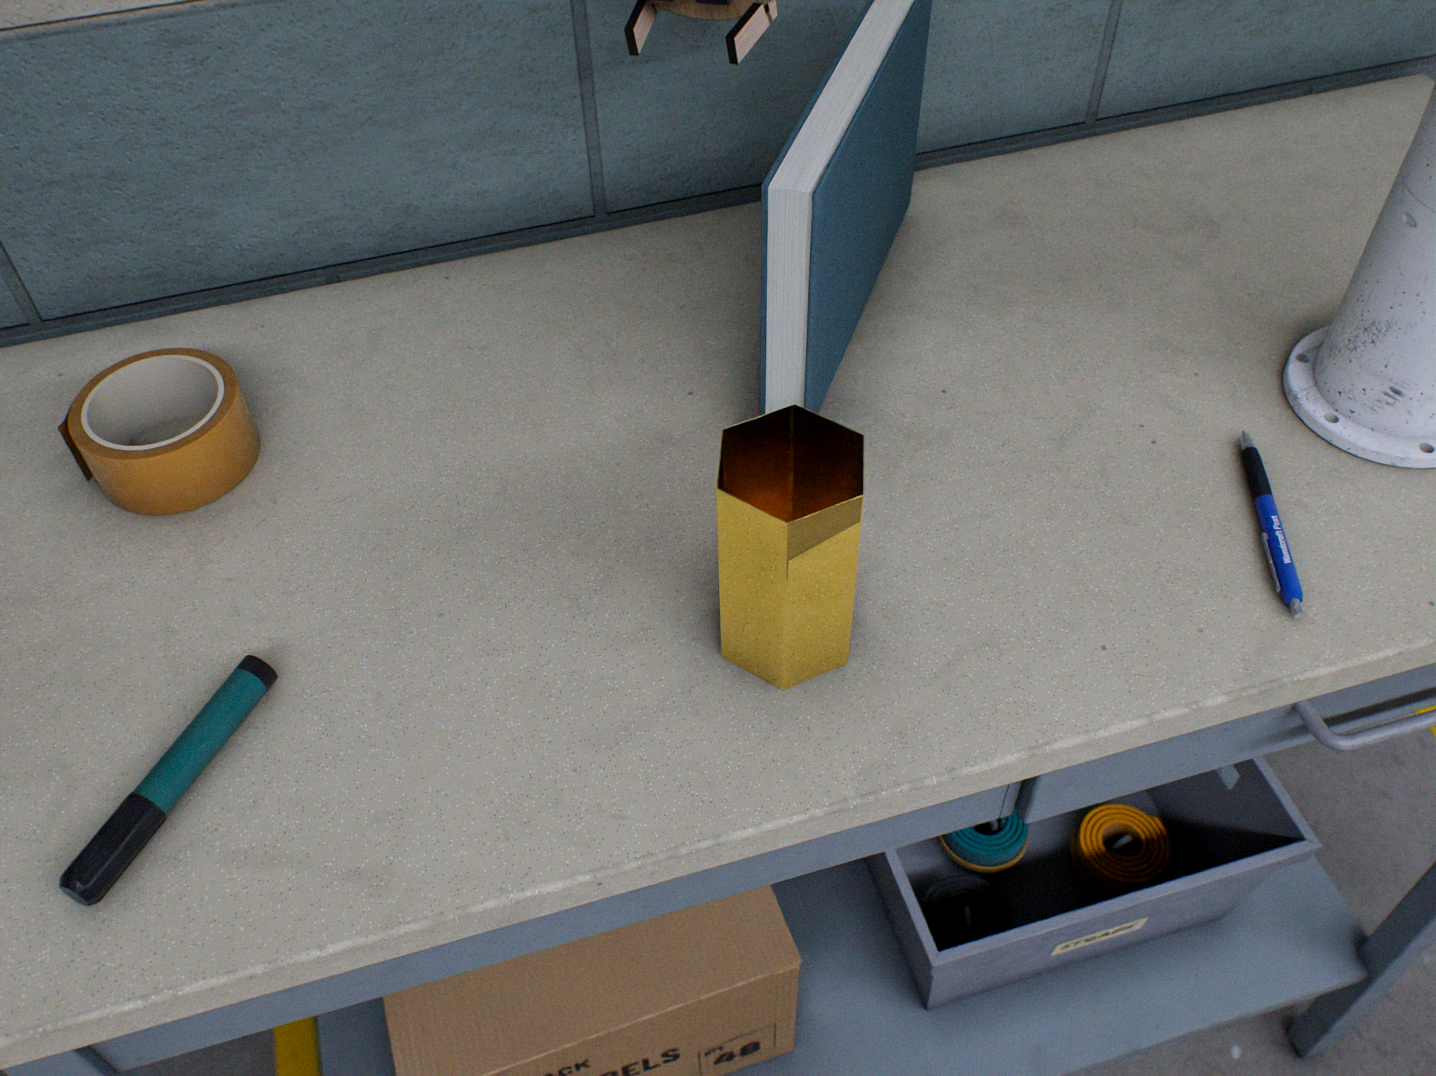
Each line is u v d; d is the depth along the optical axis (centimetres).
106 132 79.8
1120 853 141.2
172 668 68.9
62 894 60.4
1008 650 68.4
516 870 60.7
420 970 71.0
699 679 67.6
